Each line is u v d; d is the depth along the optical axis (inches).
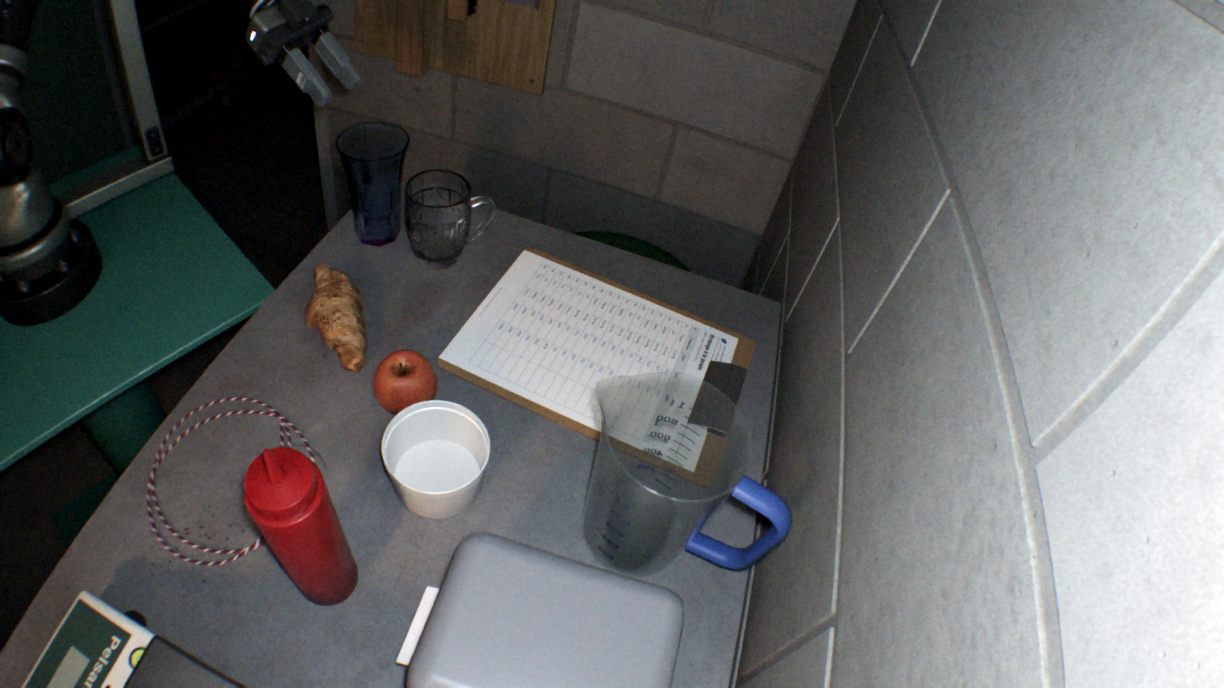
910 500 13.79
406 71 49.76
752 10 41.55
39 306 24.66
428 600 17.82
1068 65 11.28
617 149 52.51
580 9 45.09
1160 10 8.04
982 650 8.97
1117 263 8.62
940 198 17.39
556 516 22.69
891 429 16.29
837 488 18.78
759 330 31.41
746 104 46.54
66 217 25.56
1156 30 8.16
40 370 23.58
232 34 86.62
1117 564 6.71
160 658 12.67
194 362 62.15
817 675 14.89
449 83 52.49
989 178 14.38
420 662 13.89
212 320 27.74
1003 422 10.97
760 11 41.43
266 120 96.33
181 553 18.67
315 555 15.91
